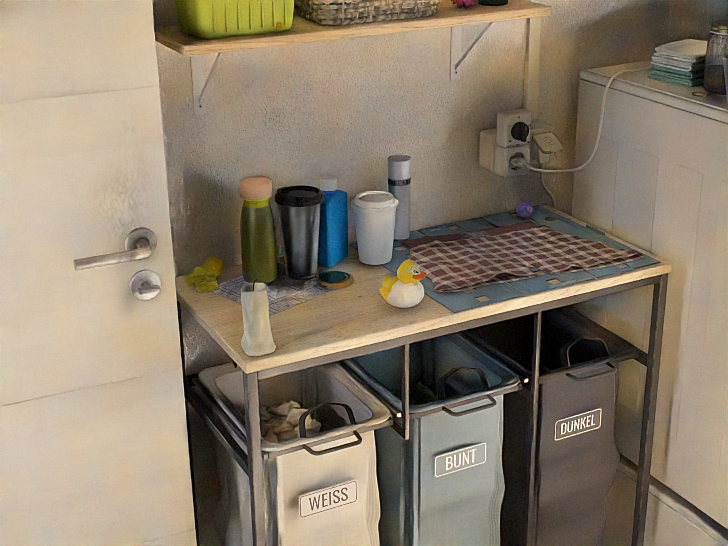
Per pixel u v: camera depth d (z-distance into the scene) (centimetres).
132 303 201.0
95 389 203.4
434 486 223.8
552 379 225.6
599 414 237.2
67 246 192.4
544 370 248.7
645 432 239.5
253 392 190.7
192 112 214.9
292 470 206.9
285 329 199.6
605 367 233.9
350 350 197.3
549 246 232.2
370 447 213.1
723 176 214.6
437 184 246.0
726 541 231.9
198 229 223.4
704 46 232.8
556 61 249.8
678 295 231.8
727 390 224.2
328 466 210.3
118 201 193.6
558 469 235.8
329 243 223.2
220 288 216.9
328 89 226.5
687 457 238.9
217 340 198.9
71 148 187.1
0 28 176.2
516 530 244.4
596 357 243.7
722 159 214.0
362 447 212.4
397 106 235.0
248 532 225.5
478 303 208.0
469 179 249.4
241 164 223.1
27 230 188.6
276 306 208.6
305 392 237.1
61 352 198.3
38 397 199.5
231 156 221.6
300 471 207.8
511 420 238.4
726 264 218.0
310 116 226.6
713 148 215.5
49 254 191.5
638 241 239.8
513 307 210.3
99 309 198.7
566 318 251.0
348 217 238.4
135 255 191.4
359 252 227.1
